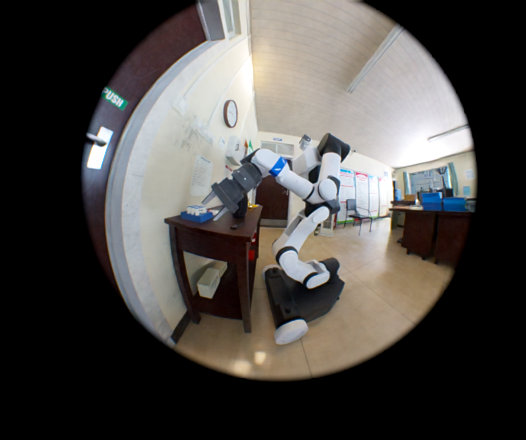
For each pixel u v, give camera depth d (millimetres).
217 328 181
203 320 195
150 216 188
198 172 498
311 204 597
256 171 290
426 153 1511
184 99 255
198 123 399
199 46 206
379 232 1557
